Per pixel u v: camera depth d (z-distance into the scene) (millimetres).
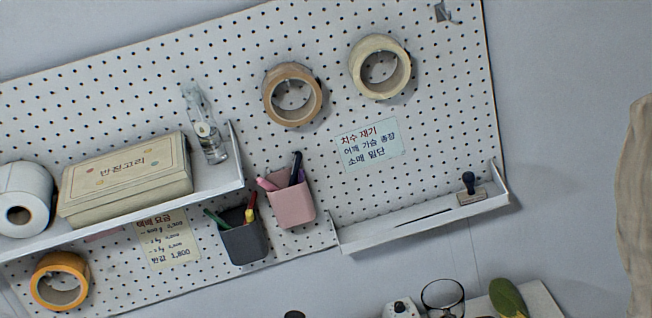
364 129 1476
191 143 1430
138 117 1385
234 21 1342
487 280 1766
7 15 1276
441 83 1453
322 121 1452
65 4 1281
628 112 1585
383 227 1558
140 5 1301
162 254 1551
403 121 1482
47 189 1354
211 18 1333
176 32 1315
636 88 1557
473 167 1568
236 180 1299
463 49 1425
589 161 1634
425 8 1368
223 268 1596
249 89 1392
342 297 1720
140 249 1536
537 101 1534
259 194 1515
